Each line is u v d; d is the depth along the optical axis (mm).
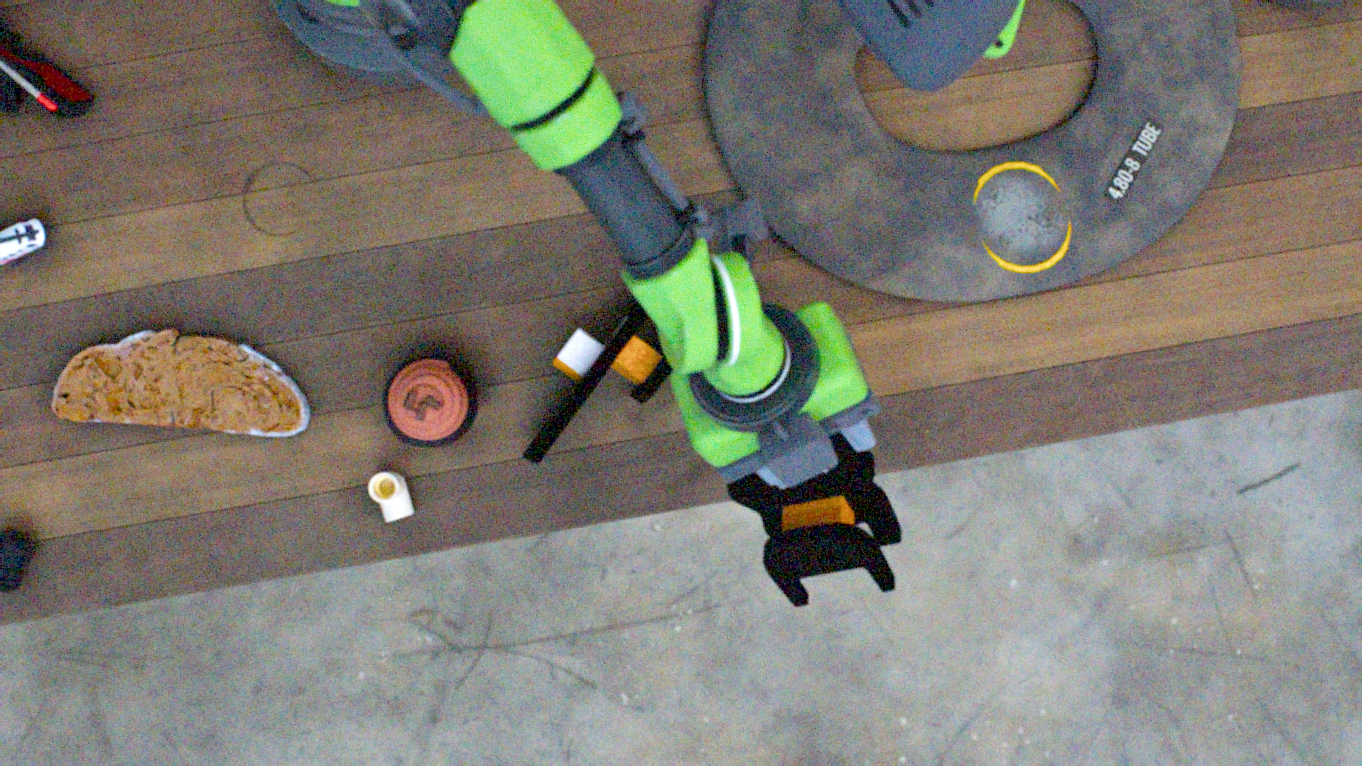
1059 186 1101
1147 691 1963
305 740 1886
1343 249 1128
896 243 1091
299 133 1081
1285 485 1992
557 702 1911
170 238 1070
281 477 1065
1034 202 1098
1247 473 1990
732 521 1940
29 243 1035
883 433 1096
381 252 1080
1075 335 1110
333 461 1068
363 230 1080
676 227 692
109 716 1871
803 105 1091
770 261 1098
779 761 1925
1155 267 1117
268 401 1055
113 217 1068
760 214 849
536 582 1919
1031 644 1956
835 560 930
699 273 694
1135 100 1108
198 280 1069
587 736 1911
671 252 688
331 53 1038
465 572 1913
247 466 1064
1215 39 1117
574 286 1087
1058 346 1109
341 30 1039
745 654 1931
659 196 684
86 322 1062
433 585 1909
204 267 1070
